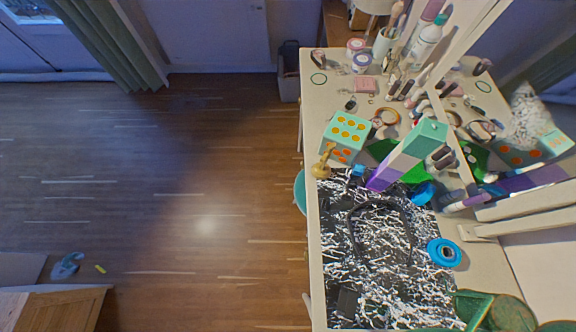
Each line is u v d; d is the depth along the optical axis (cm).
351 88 73.4
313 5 138.6
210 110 166.7
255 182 139.4
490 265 48.6
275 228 126.2
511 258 49.3
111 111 167.6
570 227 39.1
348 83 74.5
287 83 149.0
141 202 134.3
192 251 121.1
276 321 106.2
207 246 122.2
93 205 133.9
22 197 136.8
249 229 126.1
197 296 111.3
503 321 31.9
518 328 31.6
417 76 75.6
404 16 67.4
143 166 145.6
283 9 140.8
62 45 163.3
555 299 41.3
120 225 128.1
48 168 145.9
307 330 104.4
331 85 74.2
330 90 73.1
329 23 115.0
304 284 113.1
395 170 45.0
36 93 177.2
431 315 44.5
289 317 106.8
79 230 127.1
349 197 56.0
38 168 146.0
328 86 74.0
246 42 152.4
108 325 106.3
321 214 54.2
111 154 150.2
